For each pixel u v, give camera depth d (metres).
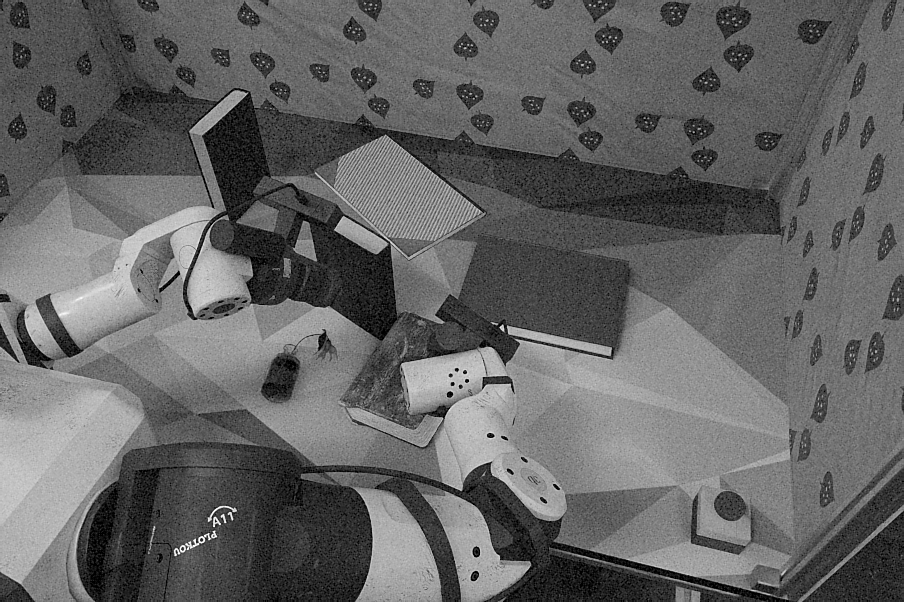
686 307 1.330
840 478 0.931
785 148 1.436
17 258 1.404
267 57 1.603
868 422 0.881
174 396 1.204
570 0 1.334
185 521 0.448
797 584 0.970
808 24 1.259
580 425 1.171
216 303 0.809
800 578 0.941
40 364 0.823
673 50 1.356
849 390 0.958
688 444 1.150
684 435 1.160
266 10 1.514
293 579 0.471
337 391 1.212
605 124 1.512
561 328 1.259
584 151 1.575
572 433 1.162
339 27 1.500
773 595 1.001
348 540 0.498
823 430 1.020
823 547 0.868
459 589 0.557
